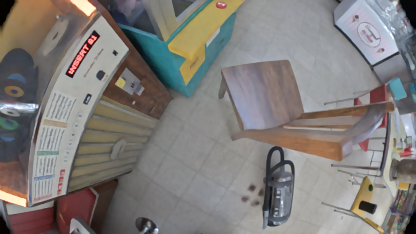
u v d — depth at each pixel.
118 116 0.614
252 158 1.179
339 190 1.106
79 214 0.654
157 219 1.101
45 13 0.214
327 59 1.324
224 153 1.186
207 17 0.482
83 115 0.382
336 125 0.358
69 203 0.662
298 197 1.120
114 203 1.111
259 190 1.141
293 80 0.797
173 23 0.412
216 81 1.264
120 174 0.919
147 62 0.817
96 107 0.439
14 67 0.115
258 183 1.149
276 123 0.764
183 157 1.181
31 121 0.217
